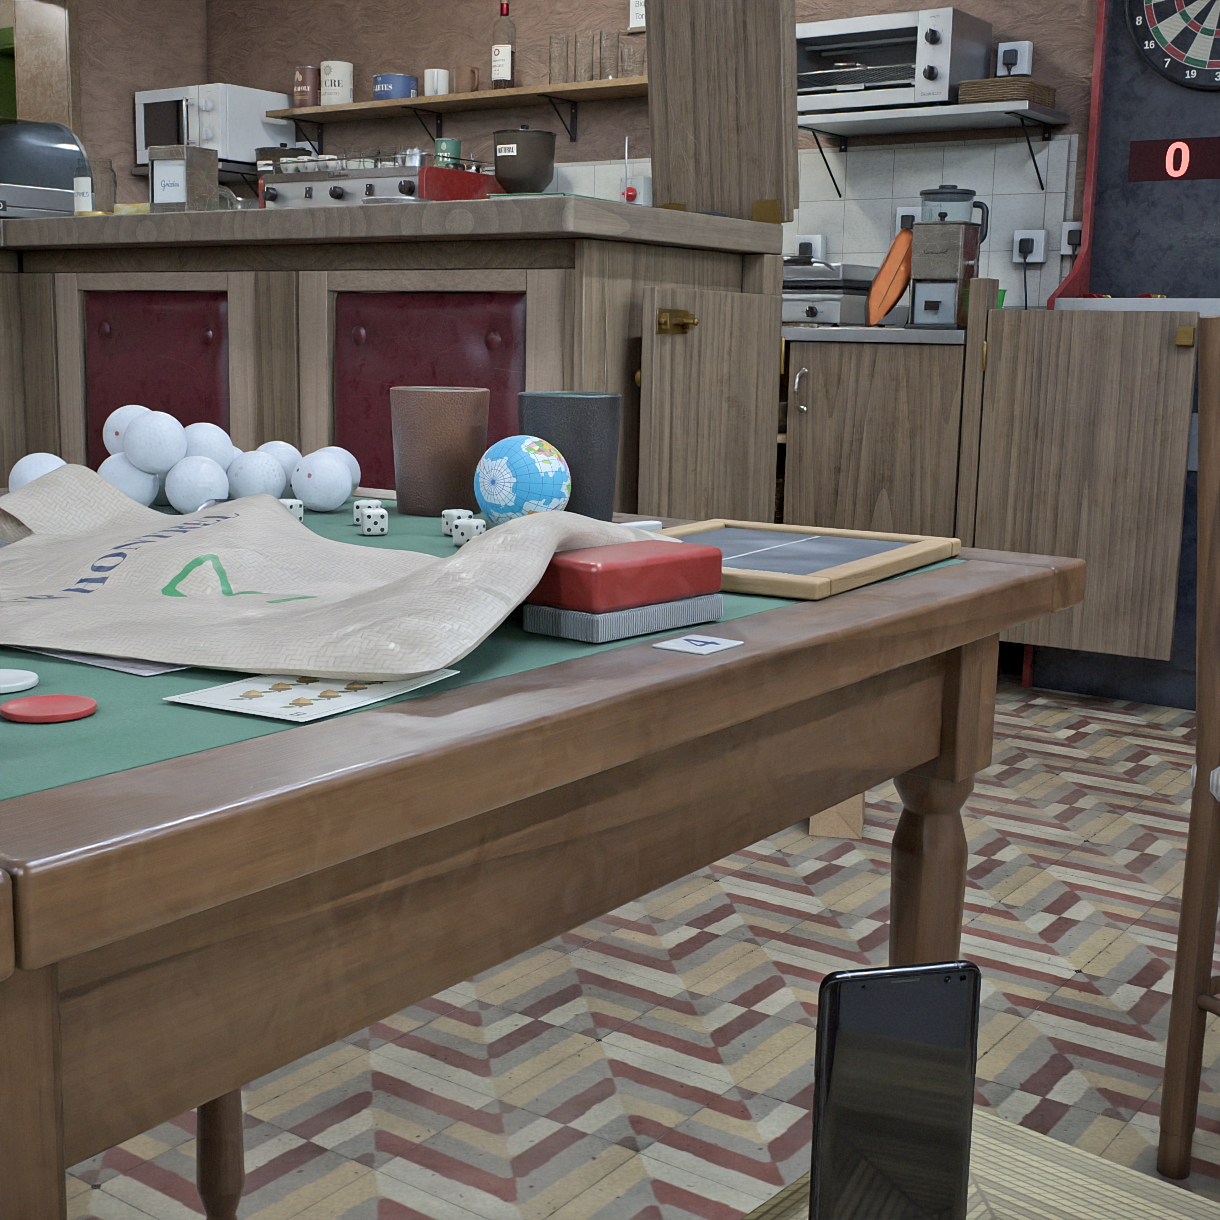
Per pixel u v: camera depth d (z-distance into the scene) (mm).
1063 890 2589
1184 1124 1684
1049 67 4241
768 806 788
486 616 610
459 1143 1740
